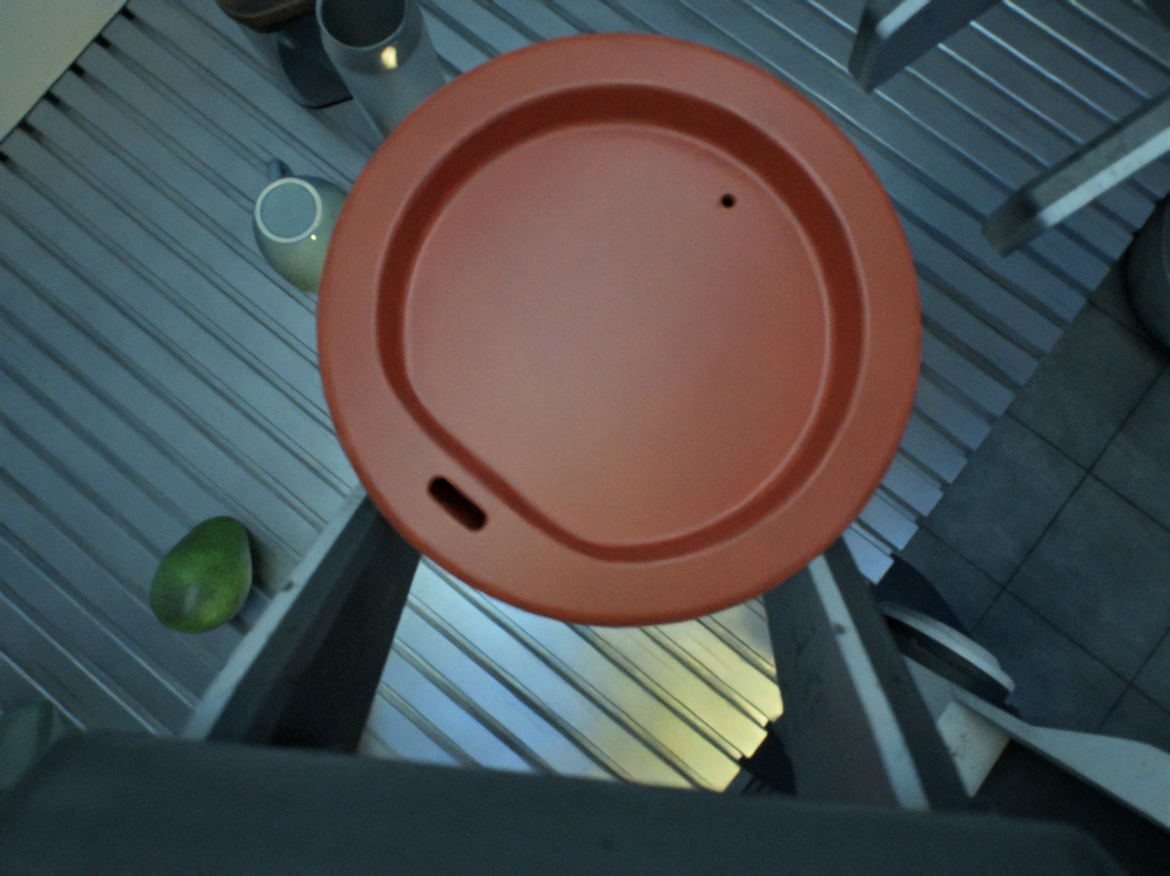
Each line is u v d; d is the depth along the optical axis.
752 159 0.098
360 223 0.090
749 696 0.471
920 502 0.482
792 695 0.093
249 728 0.065
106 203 0.520
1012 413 1.191
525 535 0.086
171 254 0.515
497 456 0.095
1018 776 0.428
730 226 0.099
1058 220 0.102
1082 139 0.506
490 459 0.095
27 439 0.515
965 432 0.486
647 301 0.098
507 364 0.096
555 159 0.100
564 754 0.470
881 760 0.064
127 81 0.531
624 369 0.097
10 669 0.485
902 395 0.089
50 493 0.498
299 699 0.073
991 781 0.442
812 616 0.087
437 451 0.087
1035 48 0.515
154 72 0.531
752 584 0.086
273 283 0.510
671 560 0.086
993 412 0.487
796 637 0.093
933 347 0.493
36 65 0.513
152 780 0.050
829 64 0.522
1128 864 0.343
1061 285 0.495
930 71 0.515
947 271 0.499
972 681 0.487
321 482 0.494
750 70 0.093
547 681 0.475
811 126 0.092
